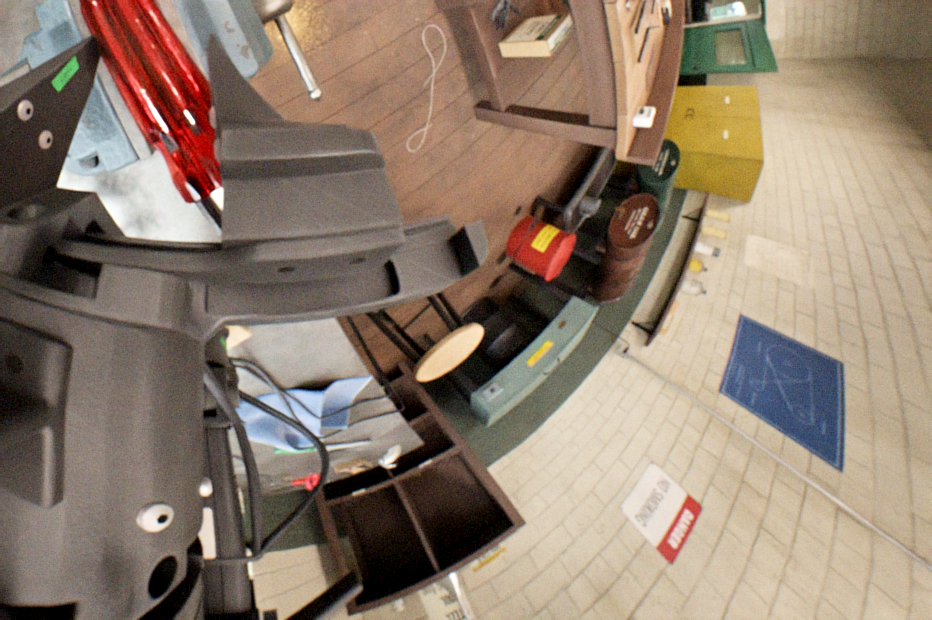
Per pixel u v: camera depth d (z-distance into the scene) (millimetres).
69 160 266
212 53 107
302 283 51
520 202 1269
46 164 89
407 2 1281
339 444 246
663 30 505
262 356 275
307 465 232
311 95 252
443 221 56
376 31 1258
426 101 1255
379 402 273
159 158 289
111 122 165
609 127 528
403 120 1239
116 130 165
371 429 261
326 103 1217
